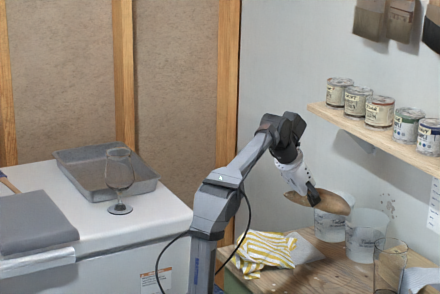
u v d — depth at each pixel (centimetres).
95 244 218.1
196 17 292.0
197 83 301.2
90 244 217.3
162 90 295.2
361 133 210.3
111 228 221.3
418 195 220.7
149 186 241.9
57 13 267.4
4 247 205.9
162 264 231.5
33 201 231.0
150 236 225.7
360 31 222.5
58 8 267.0
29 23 264.1
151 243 228.2
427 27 199.9
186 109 302.6
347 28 236.9
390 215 232.7
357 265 226.8
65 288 218.9
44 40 268.3
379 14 214.7
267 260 224.1
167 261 232.0
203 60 299.2
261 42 280.8
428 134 193.8
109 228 221.3
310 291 213.4
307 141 264.7
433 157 194.9
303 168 203.2
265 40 278.3
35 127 276.8
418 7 209.7
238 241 232.3
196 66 298.6
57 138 281.9
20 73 268.1
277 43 271.8
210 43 298.2
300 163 203.0
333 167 253.9
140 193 241.6
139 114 293.9
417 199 221.3
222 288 328.6
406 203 225.6
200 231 175.0
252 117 294.5
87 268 220.1
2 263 205.3
